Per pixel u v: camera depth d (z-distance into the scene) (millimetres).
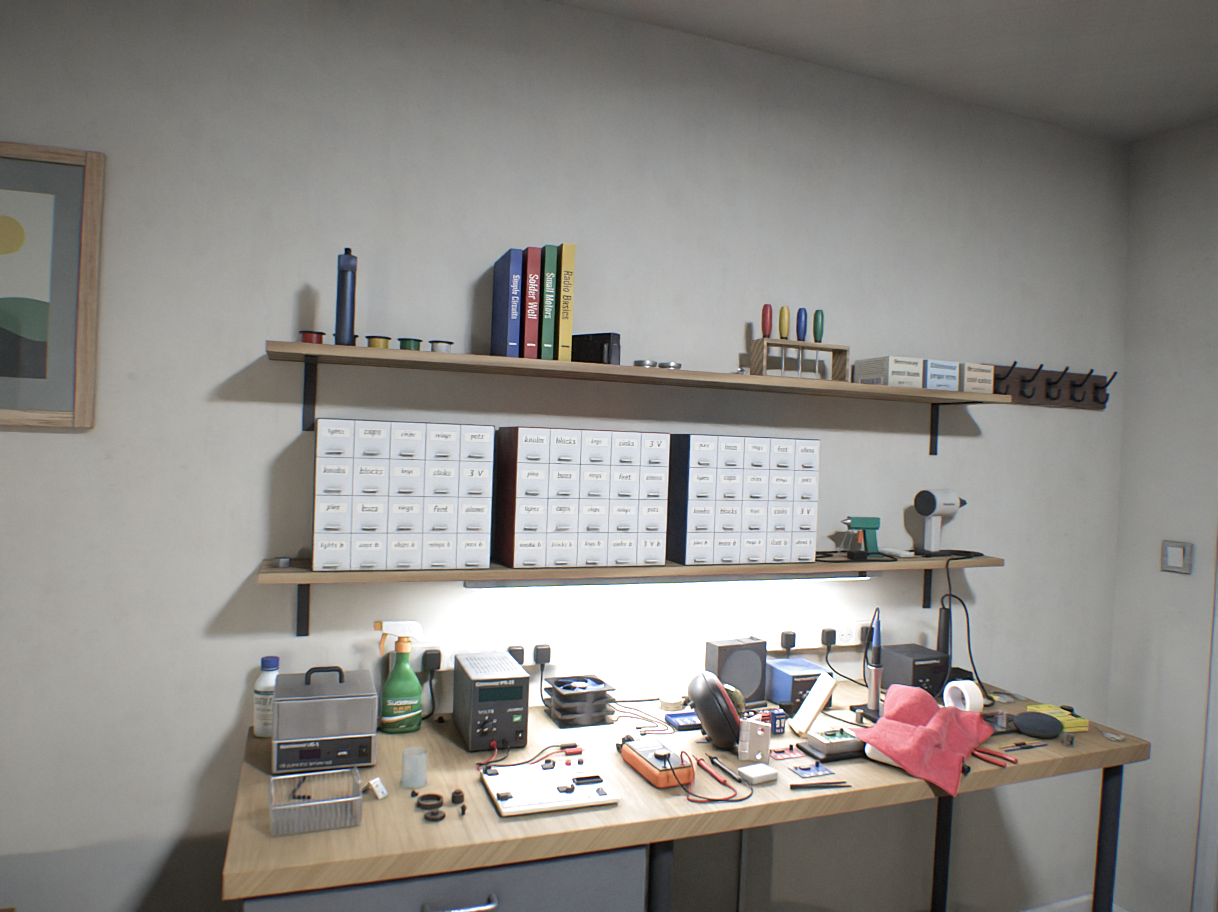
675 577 1764
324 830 1212
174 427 1577
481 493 1612
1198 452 2264
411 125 1723
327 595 1685
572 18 1842
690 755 1578
